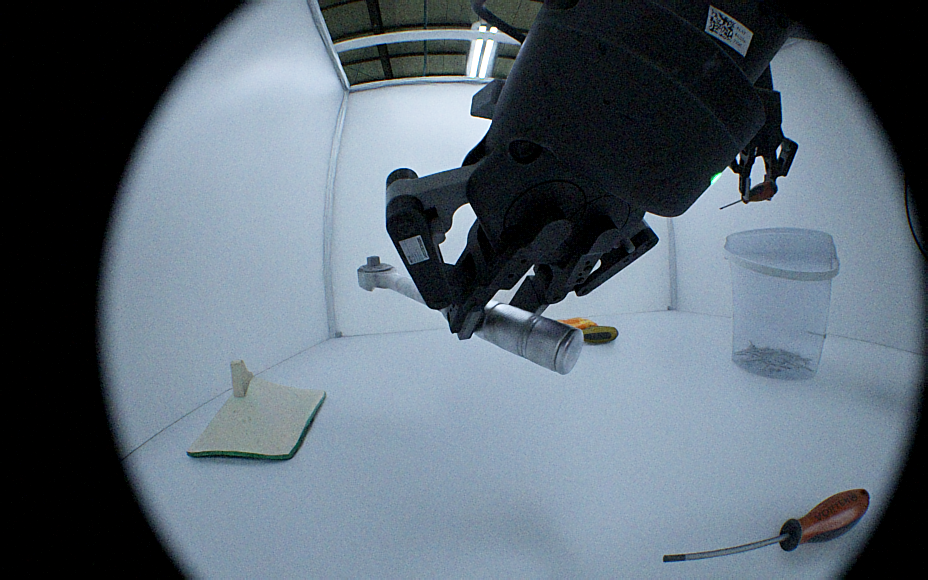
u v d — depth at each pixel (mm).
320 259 655
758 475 104
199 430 128
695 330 586
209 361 211
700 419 196
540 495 140
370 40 399
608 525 108
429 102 697
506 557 94
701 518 93
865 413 80
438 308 115
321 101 460
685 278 962
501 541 104
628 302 985
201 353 194
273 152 331
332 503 114
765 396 200
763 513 74
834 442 85
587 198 83
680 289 998
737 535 70
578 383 324
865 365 151
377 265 255
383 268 247
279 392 205
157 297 105
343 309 733
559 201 81
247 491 93
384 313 770
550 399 283
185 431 112
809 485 69
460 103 725
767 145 178
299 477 129
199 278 192
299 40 219
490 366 416
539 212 81
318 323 639
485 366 416
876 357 148
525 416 248
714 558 64
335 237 695
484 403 281
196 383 174
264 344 375
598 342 525
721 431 168
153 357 94
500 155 62
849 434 78
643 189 52
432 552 94
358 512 113
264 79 195
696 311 919
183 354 154
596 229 93
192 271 174
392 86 647
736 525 77
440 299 109
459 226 794
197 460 89
